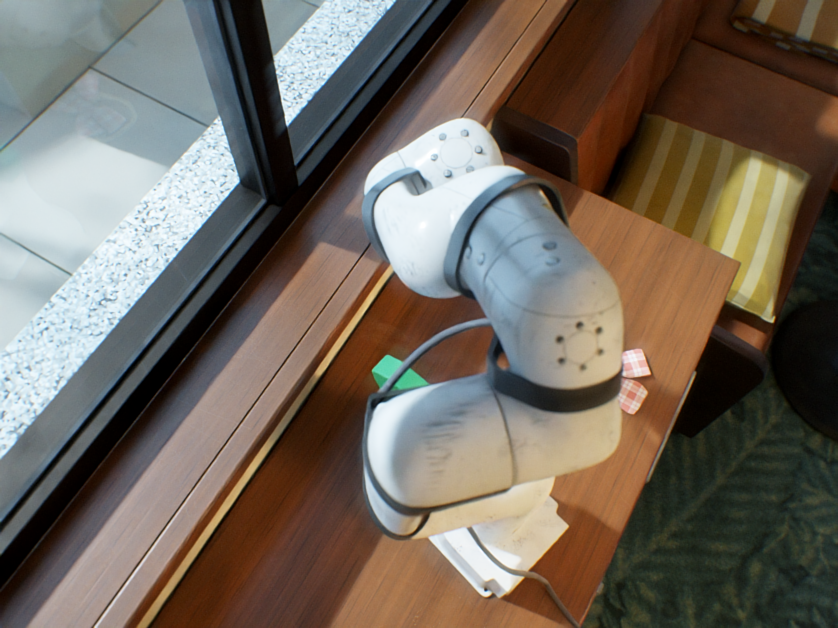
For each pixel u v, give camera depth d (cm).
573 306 41.7
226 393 81.6
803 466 174.8
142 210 92.7
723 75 170.2
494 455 45.8
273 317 85.9
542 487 65.9
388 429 46.6
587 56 122.1
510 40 107.0
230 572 87.3
